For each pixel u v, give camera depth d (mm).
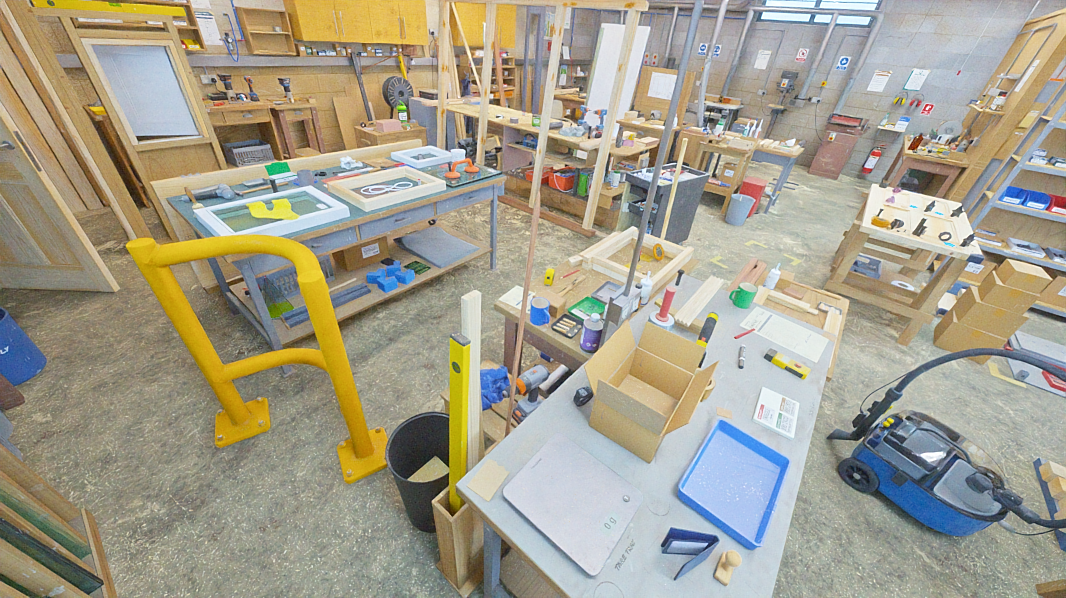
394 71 5932
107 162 2912
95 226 3604
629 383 1312
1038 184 3463
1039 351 2901
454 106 5230
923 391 2601
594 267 2071
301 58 4866
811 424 1229
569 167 4950
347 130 5638
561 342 1572
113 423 1969
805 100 7172
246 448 1912
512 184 5059
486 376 1714
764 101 7574
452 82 6498
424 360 2498
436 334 2714
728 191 4927
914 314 2919
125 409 2040
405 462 1659
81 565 1334
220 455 1873
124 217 3105
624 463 1068
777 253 4213
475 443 1169
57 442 1864
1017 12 5343
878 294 3372
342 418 2096
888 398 1901
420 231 3430
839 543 1747
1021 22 5355
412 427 1618
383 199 2337
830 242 4571
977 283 3717
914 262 3637
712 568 869
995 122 4411
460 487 979
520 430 1131
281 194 2262
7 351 2041
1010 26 5425
